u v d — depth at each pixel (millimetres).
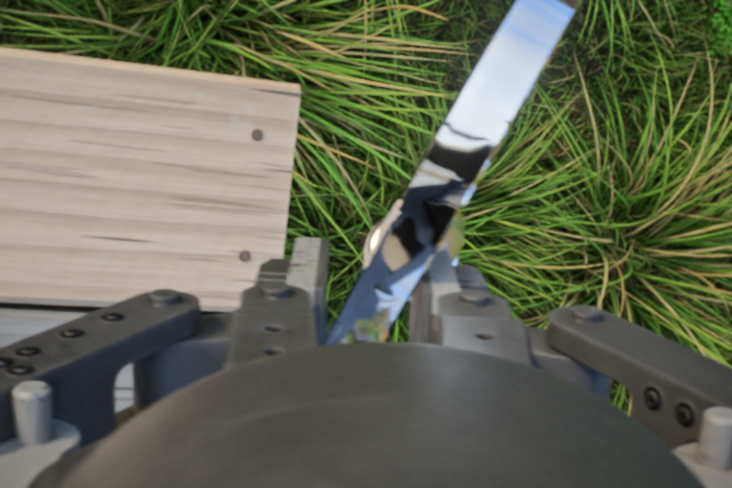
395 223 189
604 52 1529
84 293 496
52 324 492
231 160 516
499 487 67
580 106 1530
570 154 1541
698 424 147
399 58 1412
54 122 480
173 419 85
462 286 206
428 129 1417
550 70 1514
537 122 1496
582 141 1483
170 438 81
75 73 480
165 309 171
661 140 1491
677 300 1617
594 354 165
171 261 511
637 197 1479
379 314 200
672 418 152
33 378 142
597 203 1519
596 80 1525
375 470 68
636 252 1603
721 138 1457
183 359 172
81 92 483
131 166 497
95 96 485
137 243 503
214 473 72
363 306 200
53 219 485
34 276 485
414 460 70
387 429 74
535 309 1551
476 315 175
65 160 484
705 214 1520
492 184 1454
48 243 486
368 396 80
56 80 477
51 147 481
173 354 171
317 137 1249
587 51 1514
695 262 1617
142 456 81
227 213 519
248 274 527
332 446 72
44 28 1129
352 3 1360
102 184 492
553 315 176
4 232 477
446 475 68
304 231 1337
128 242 501
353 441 72
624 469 77
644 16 1557
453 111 181
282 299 179
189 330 172
